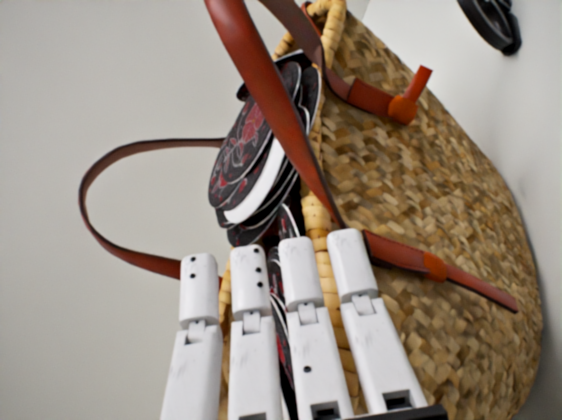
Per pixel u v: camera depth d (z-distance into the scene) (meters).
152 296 0.594
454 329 0.235
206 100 0.621
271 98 0.176
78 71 0.541
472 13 0.410
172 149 0.600
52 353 0.539
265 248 0.326
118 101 0.564
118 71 0.563
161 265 0.307
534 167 0.372
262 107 0.180
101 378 0.567
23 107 0.515
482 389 0.235
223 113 0.634
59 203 0.536
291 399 0.238
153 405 0.601
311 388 0.124
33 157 0.521
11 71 0.508
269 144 0.256
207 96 0.621
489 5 0.440
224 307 0.289
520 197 0.372
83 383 0.557
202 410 0.123
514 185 0.381
